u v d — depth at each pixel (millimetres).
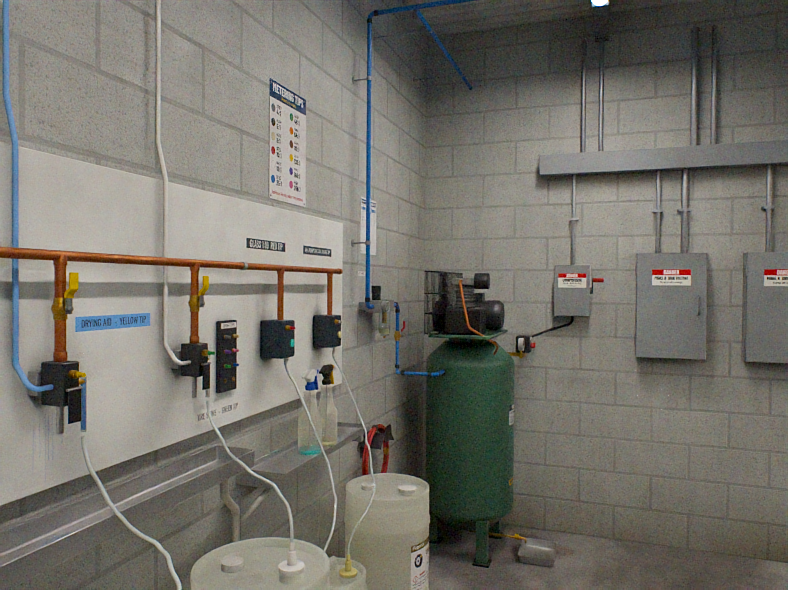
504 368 3401
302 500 2495
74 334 1384
